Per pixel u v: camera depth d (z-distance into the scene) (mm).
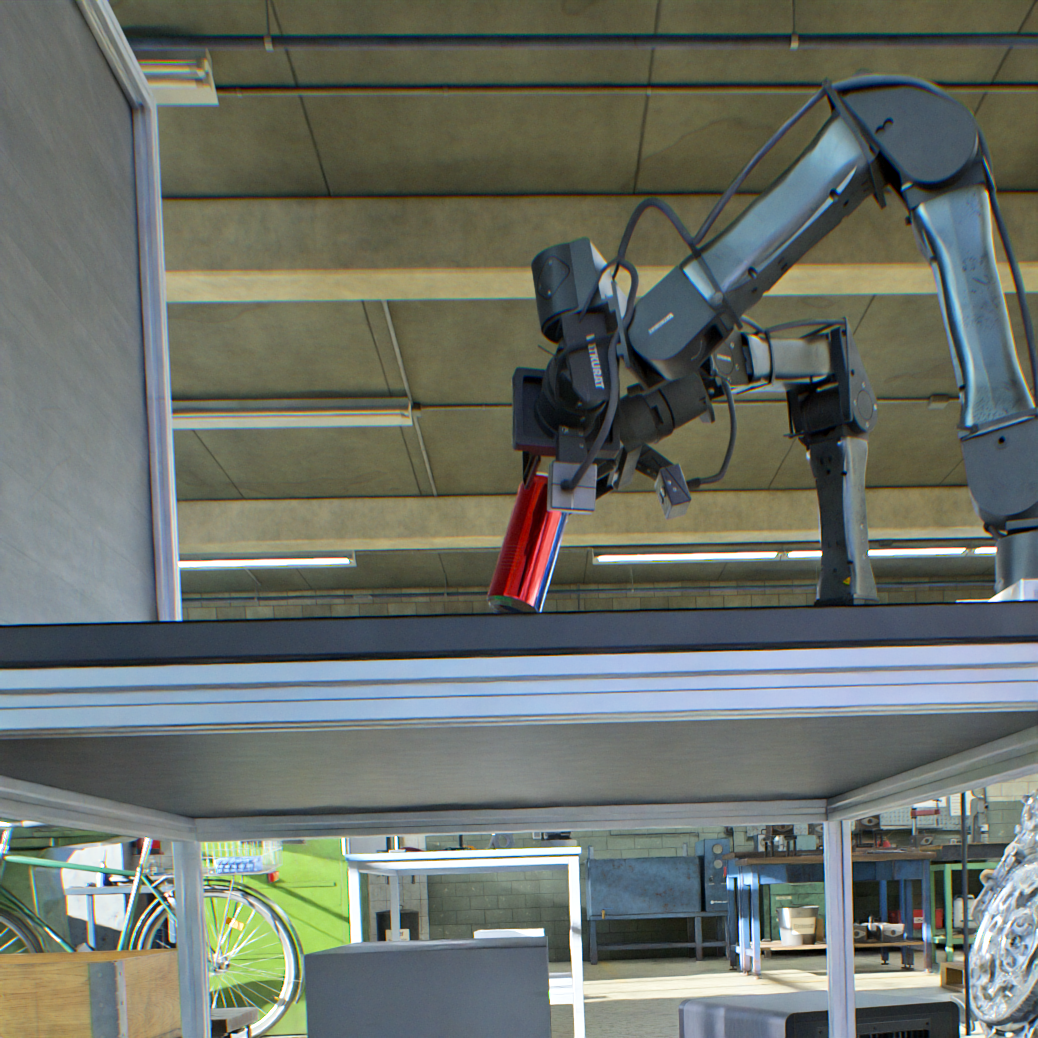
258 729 813
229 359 6999
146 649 774
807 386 1655
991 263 1088
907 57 4639
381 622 780
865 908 12561
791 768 1609
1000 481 1090
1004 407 1083
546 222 5462
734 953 10207
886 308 6650
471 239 5450
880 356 7250
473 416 7944
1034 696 810
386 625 780
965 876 1776
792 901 11783
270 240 5410
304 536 9426
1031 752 1263
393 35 4167
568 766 1491
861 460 1693
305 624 778
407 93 4714
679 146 5145
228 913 6168
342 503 9428
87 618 1799
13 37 1610
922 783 1657
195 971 2143
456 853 5161
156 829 1921
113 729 790
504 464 8841
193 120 4868
